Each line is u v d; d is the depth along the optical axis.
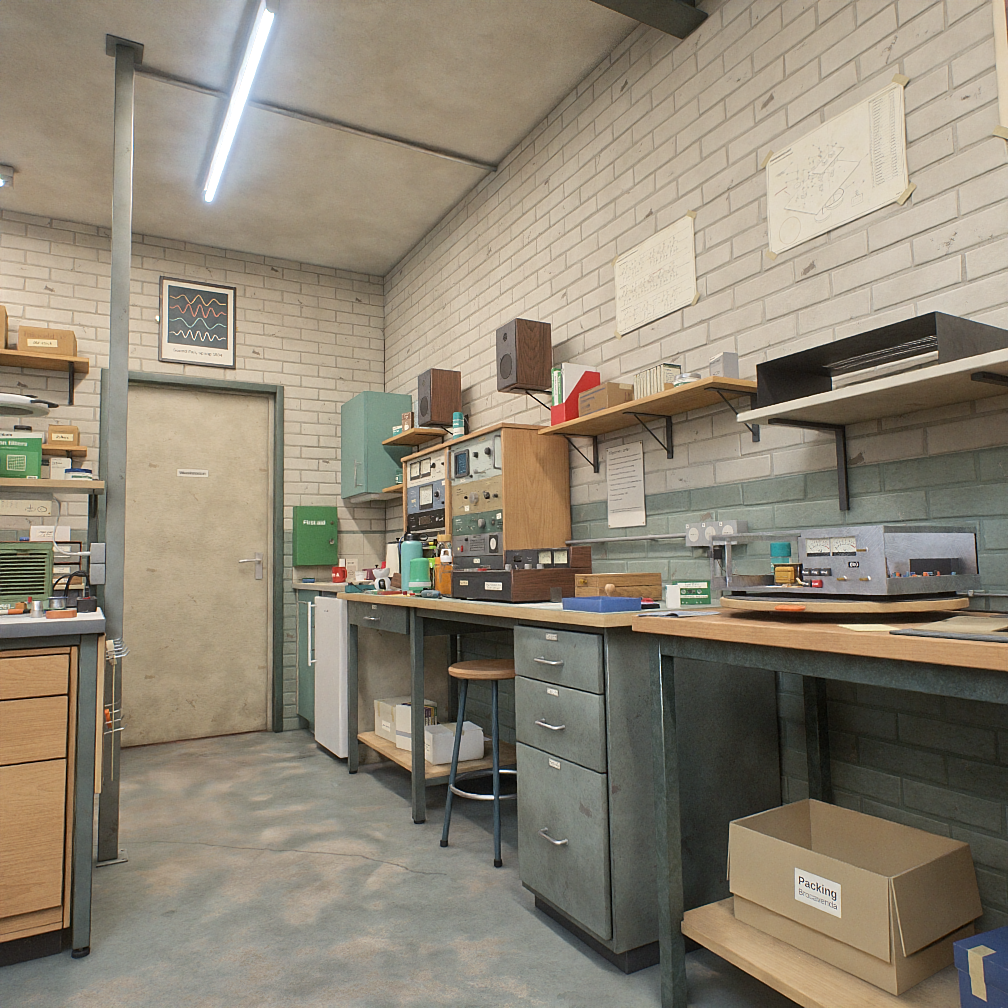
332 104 3.144
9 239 4.004
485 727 3.632
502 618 2.295
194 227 4.246
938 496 1.721
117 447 2.643
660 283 2.571
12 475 2.482
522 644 2.122
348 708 3.573
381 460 4.417
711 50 2.392
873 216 1.882
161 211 4.050
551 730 1.981
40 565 2.337
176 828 2.844
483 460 3.050
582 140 3.015
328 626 3.885
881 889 1.357
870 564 1.349
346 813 2.973
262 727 4.510
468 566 3.141
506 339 3.031
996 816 1.599
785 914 1.512
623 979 1.755
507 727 3.448
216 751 4.031
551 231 3.201
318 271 4.820
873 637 1.177
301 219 4.174
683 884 1.862
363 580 3.901
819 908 1.452
